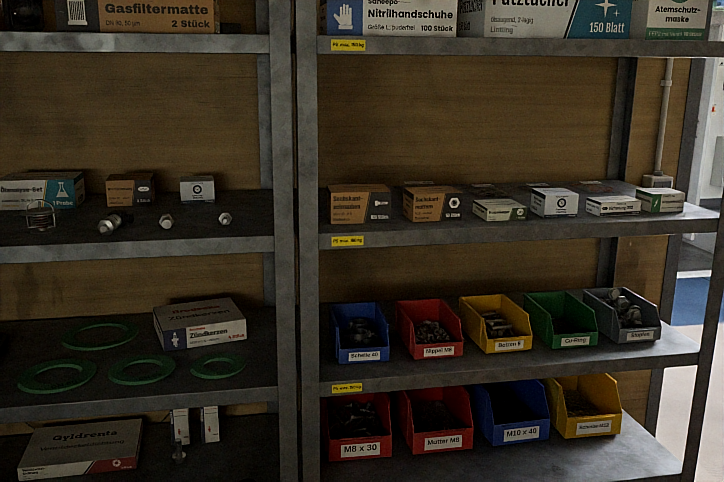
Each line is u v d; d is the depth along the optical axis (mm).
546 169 1842
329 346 1539
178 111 1626
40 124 1576
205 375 1385
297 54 1198
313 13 1186
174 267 1719
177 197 1591
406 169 1768
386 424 1688
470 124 1770
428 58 1706
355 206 1361
